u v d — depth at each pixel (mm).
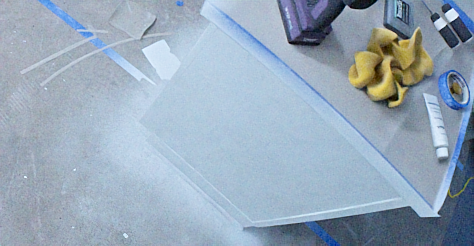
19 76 1674
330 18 604
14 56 1710
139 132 1576
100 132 1578
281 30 712
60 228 1437
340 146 721
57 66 1690
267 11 729
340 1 567
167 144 1431
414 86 663
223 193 1348
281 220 1125
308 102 683
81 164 1530
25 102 1629
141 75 1671
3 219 1451
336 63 684
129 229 1431
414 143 616
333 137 723
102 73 1676
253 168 1070
